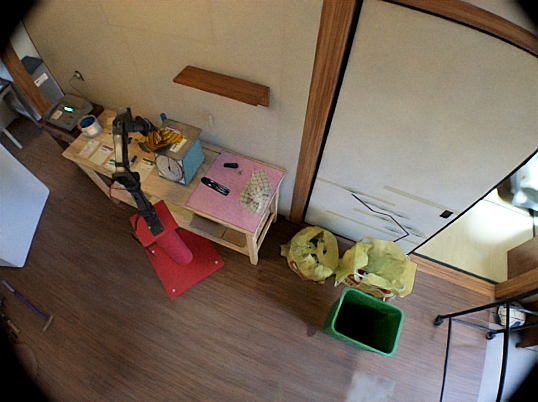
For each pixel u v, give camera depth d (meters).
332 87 1.151
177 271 2.147
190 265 2.176
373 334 1.851
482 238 2.372
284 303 2.059
